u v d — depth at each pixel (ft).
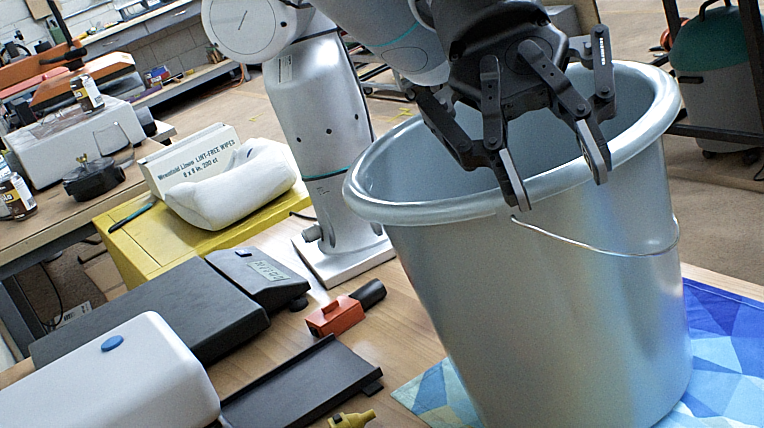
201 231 5.510
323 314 3.598
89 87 8.176
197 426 2.736
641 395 2.340
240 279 4.074
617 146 1.994
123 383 2.704
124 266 6.098
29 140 8.266
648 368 2.322
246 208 5.337
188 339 3.716
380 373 3.138
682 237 9.270
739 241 8.808
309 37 3.857
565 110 1.859
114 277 12.449
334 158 3.997
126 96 10.149
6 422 2.744
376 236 4.107
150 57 26.925
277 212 5.336
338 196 4.070
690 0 17.510
